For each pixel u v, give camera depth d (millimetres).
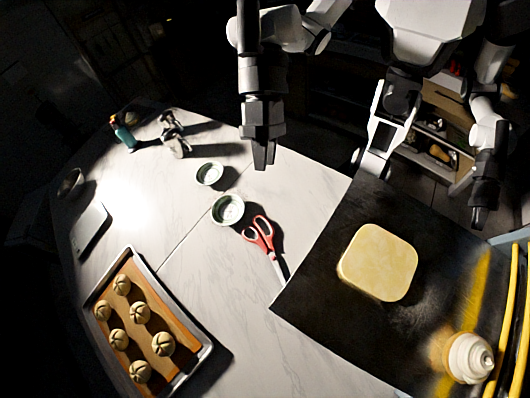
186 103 2596
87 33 1352
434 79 781
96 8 1244
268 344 347
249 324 374
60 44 1192
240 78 281
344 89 1446
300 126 1919
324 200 497
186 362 336
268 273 427
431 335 207
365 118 1634
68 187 697
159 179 636
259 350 342
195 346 355
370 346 225
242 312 390
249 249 463
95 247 537
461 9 209
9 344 629
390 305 250
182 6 2006
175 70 2168
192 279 444
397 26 333
